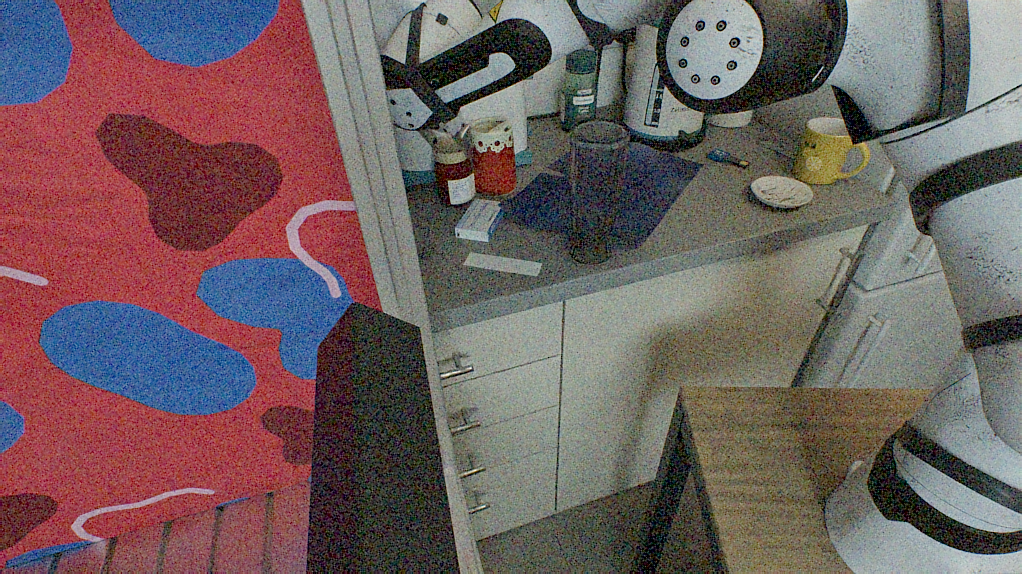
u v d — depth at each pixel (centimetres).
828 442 69.1
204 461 58.1
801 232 88.1
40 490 53.7
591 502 146.3
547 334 87.0
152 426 52.9
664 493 89.7
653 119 106.0
